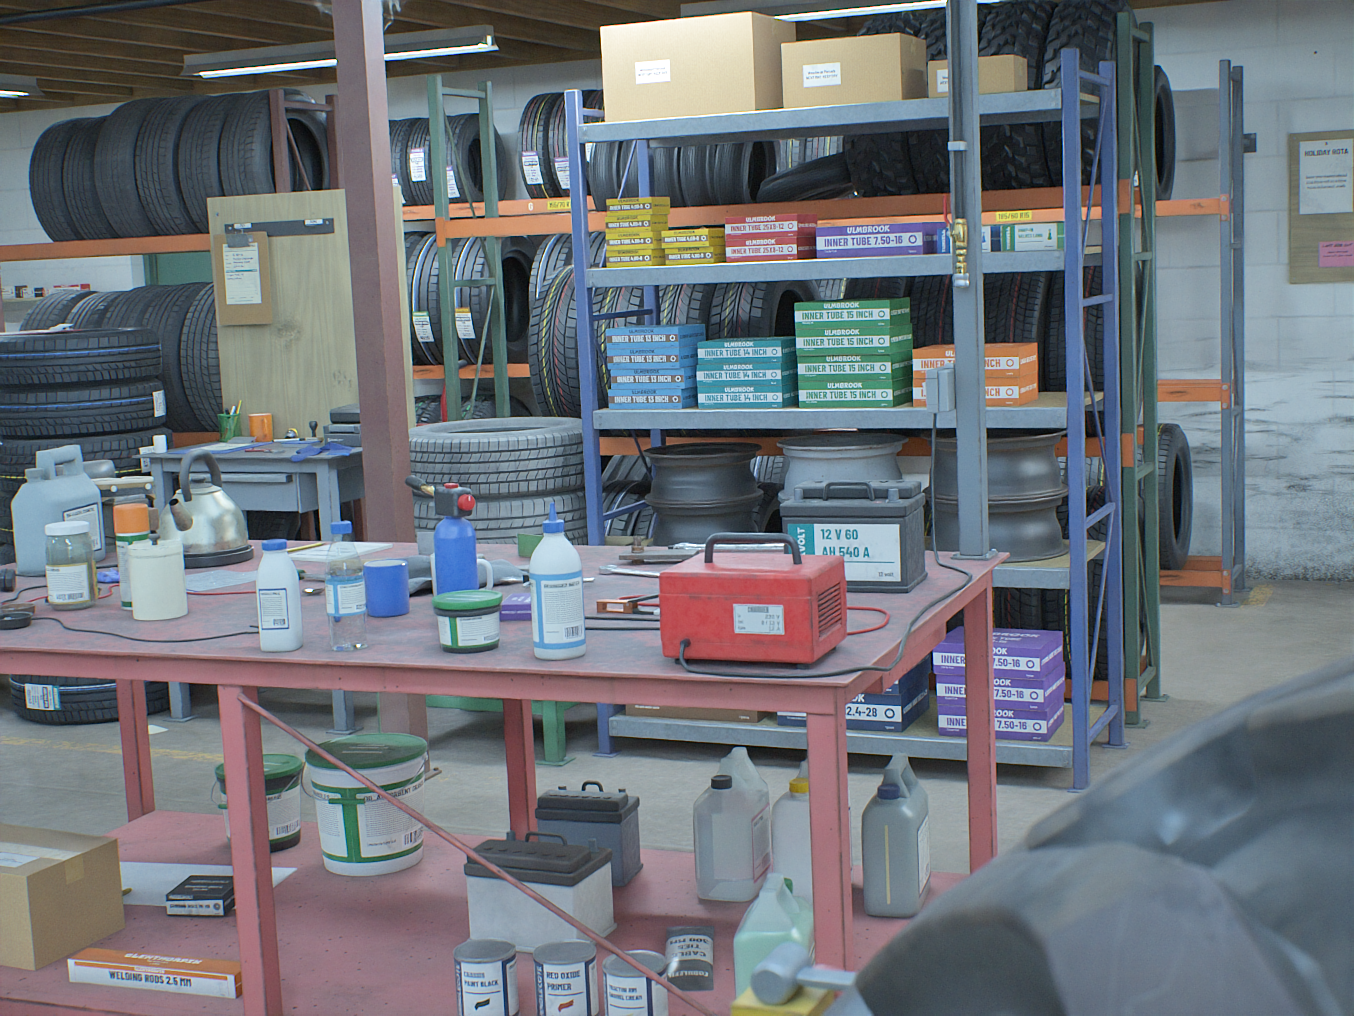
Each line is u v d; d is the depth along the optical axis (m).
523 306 9.367
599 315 5.729
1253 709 0.899
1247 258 8.056
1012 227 5.151
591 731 6.132
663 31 5.495
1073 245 5.024
